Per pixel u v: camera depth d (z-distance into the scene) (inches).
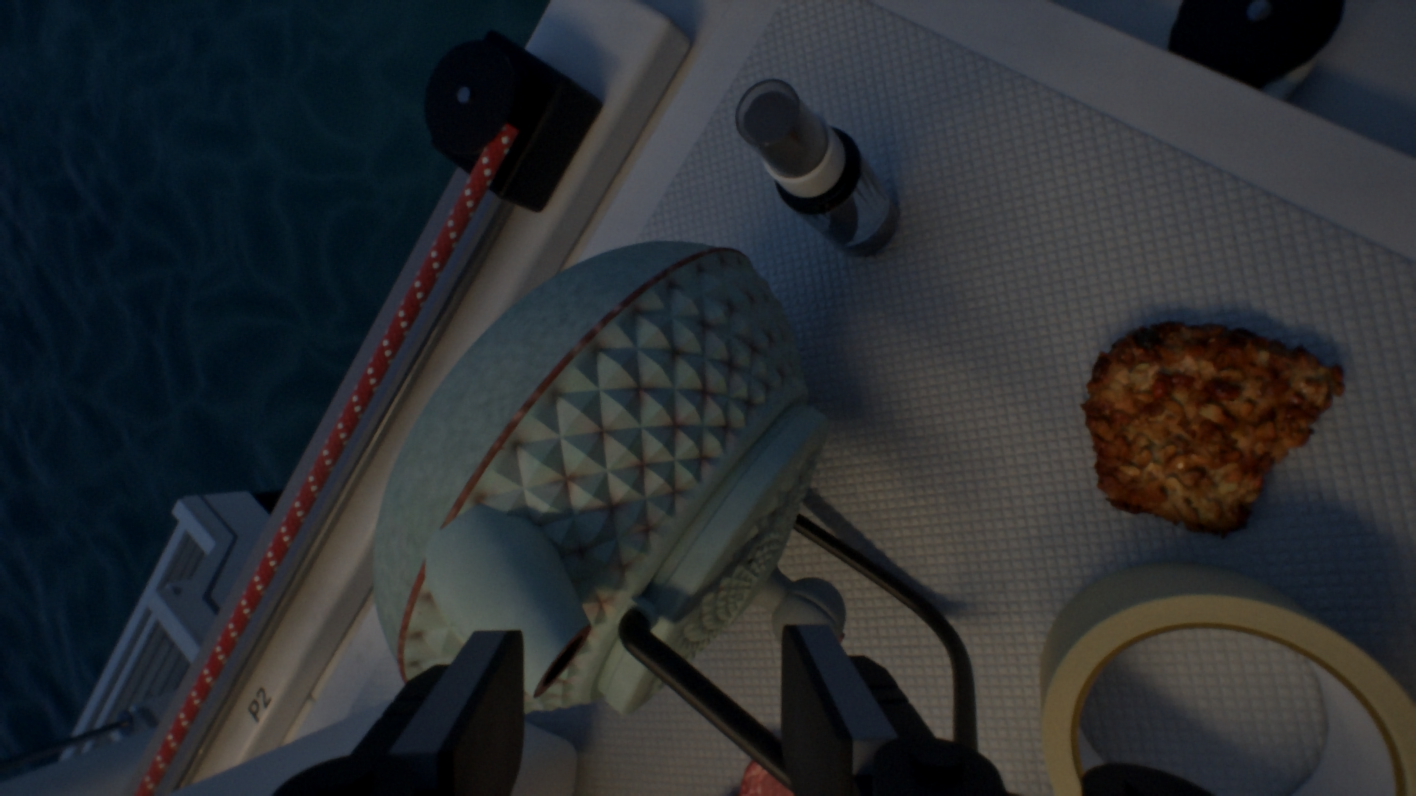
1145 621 8.47
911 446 11.55
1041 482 10.77
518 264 15.63
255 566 17.46
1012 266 11.04
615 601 7.09
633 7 14.67
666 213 13.52
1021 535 10.85
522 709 4.34
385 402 16.10
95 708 114.22
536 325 7.04
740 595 8.40
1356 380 9.31
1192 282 10.08
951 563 11.24
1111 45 10.64
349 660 16.52
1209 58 10.63
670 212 13.48
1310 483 9.47
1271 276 9.71
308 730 16.98
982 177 11.26
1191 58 10.72
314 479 15.24
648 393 6.89
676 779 13.02
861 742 3.03
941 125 11.54
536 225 15.47
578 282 7.43
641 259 7.74
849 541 11.90
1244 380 9.22
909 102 11.76
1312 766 9.36
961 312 11.31
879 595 11.67
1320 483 9.42
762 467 7.58
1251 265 9.81
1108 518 10.39
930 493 11.41
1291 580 9.51
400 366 15.78
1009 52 11.21
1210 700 9.82
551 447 6.52
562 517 6.61
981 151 11.28
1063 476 10.65
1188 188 10.14
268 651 18.45
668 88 15.62
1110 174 10.54
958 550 11.21
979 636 11.04
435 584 6.37
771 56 12.77
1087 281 10.61
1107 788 2.63
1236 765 9.68
